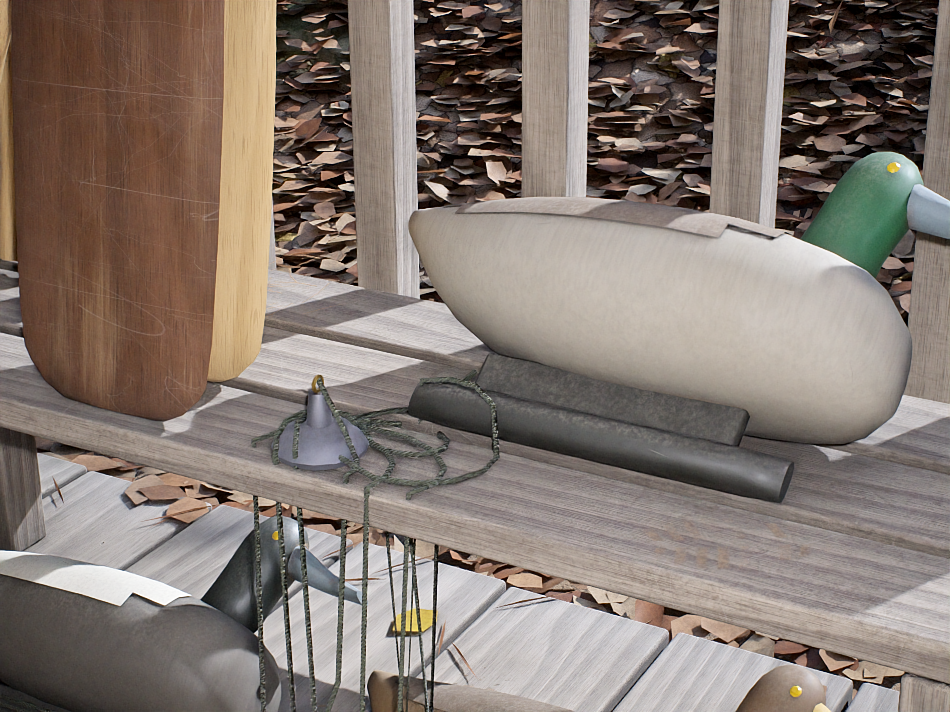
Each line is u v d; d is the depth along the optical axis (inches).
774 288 33.32
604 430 34.90
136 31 35.34
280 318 42.93
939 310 41.66
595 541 32.58
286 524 46.50
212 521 58.09
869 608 30.35
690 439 34.25
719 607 31.25
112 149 36.32
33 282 38.30
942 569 31.55
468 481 34.85
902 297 101.83
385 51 46.75
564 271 35.00
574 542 32.55
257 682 43.98
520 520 33.35
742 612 31.05
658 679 49.35
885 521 33.22
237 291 38.38
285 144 127.65
